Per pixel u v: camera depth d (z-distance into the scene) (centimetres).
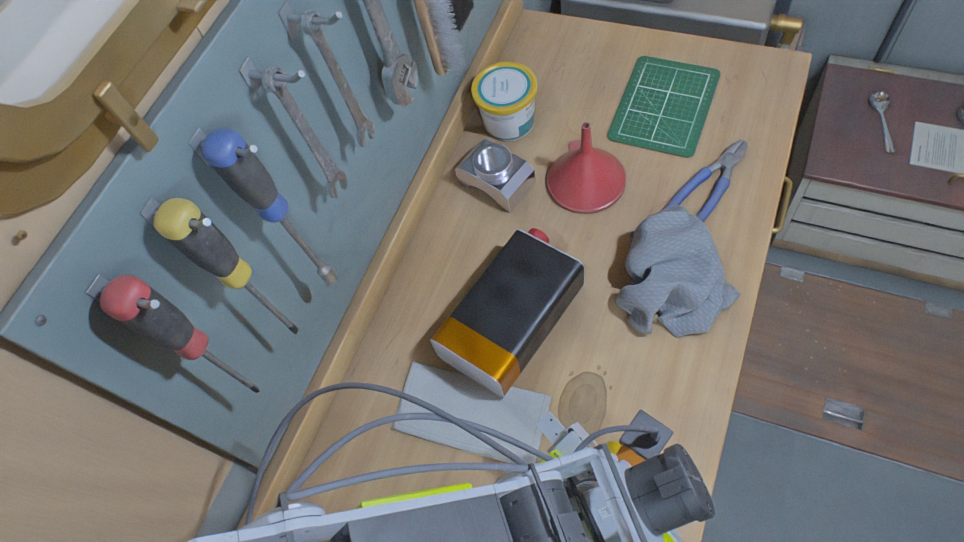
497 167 98.7
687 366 84.5
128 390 54.9
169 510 66.2
